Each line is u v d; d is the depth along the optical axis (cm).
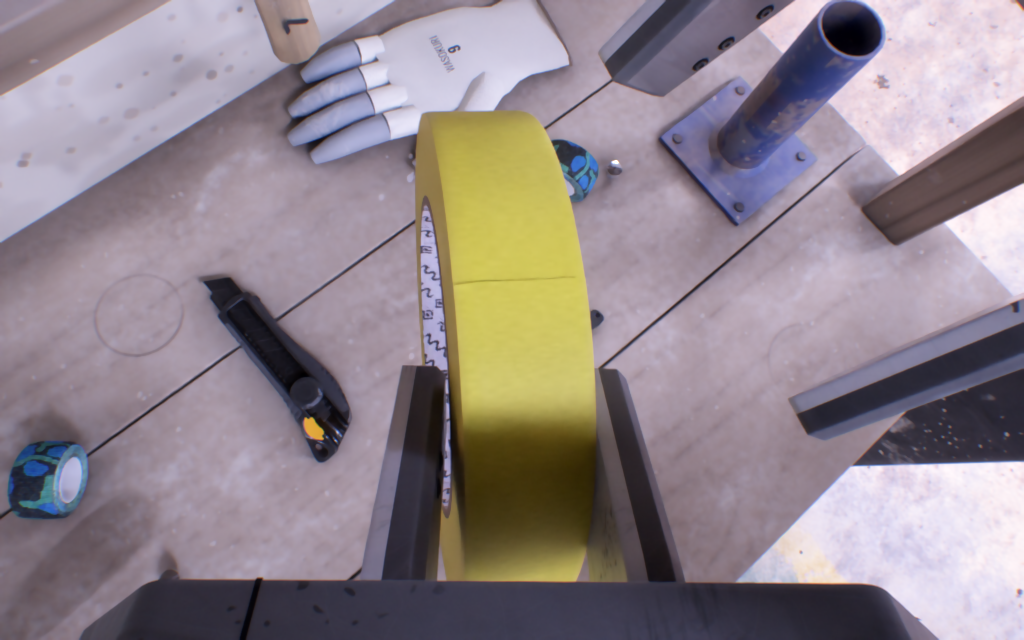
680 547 51.6
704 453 53.5
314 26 46.7
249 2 49.1
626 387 14.2
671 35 13.3
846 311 57.7
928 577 139.1
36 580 46.7
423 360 22.8
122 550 47.7
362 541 49.4
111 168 53.5
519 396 12.2
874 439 55.2
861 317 57.7
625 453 12.3
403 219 55.6
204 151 55.3
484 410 12.1
